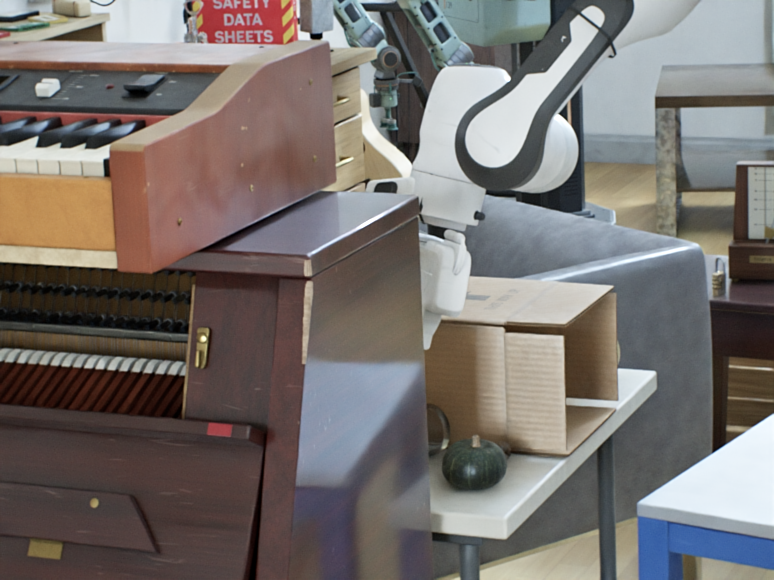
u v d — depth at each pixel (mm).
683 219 7208
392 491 2361
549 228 3969
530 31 5891
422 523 2444
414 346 2396
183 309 2412
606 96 8103
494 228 4070
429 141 2585
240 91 2214
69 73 2364
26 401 2337
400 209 2335
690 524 2528
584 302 2714
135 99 2272
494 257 4023
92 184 2076
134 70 2344
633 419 3694
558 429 2648
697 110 7986
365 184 6645
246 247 2177
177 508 2176
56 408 2211
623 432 3686
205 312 2227
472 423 2688
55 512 2211
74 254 2103
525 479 2598
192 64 2317
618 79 8071
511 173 2463
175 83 2297
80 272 2451
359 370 2265
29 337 2535
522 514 2529
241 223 2231
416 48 7833
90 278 2439
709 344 3776
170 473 2189
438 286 2527
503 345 2649
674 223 6899
